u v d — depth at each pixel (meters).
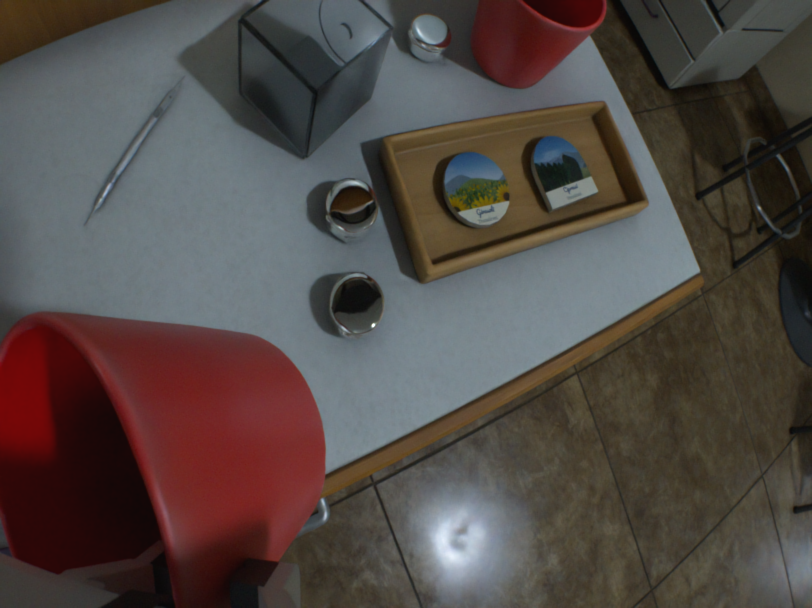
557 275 0.419
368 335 0.361
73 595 0.078
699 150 1.815
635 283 0.443
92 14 0.339
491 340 0.387
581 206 0.438
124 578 0.108
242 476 0.132
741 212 1.815
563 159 0.432
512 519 1.251
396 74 0.421
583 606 1.247
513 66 0.419
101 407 0.175
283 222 0.362
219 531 0.118
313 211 0.370
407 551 1.159
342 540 1.124
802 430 1.580
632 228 0.458
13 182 0.305
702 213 1.728
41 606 0.072
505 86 0.453
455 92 0.434
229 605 0.124
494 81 0.450
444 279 0.388
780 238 1.874
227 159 0.360
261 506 0.140
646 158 0.488
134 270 0.322
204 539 0.111
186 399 0.123
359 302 0.343
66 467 0.163
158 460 0.104
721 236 1.735
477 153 0.406
